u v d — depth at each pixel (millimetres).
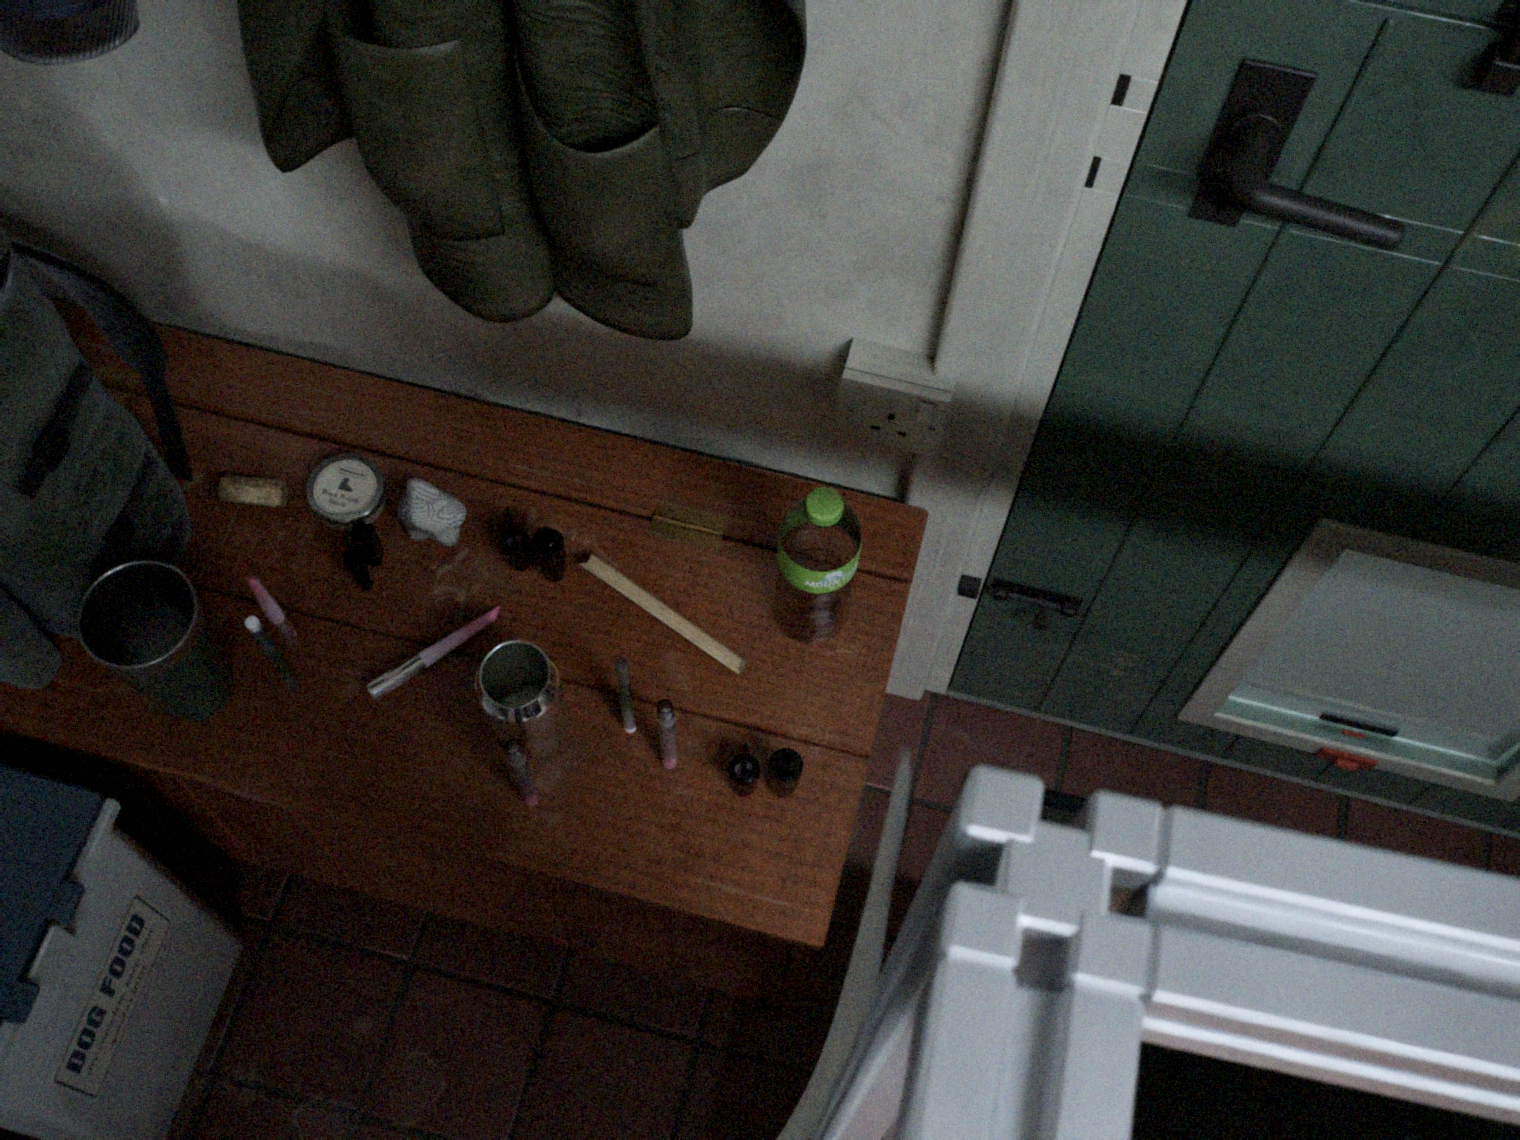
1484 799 1713
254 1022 1660
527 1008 1671
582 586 1379
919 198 1089
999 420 1272
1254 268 1067
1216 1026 315
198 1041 1627
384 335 1443
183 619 1286
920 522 1413
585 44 884
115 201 1362
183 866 1730
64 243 1446
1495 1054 302
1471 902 315
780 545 1233
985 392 1242
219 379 1463
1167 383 1205
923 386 1236
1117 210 1058
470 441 1440
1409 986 308
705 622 1366
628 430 1482
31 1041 1270
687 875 1269
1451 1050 303
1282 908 320
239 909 1711
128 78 1205
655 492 1421
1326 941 320
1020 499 1411
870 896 421
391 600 1369
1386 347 1103
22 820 1258
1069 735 1819
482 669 1219
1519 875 1756
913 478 1388
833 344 1272
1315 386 1162
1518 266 1002
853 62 994
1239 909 323
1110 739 1817
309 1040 1653
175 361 1470
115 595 1227
